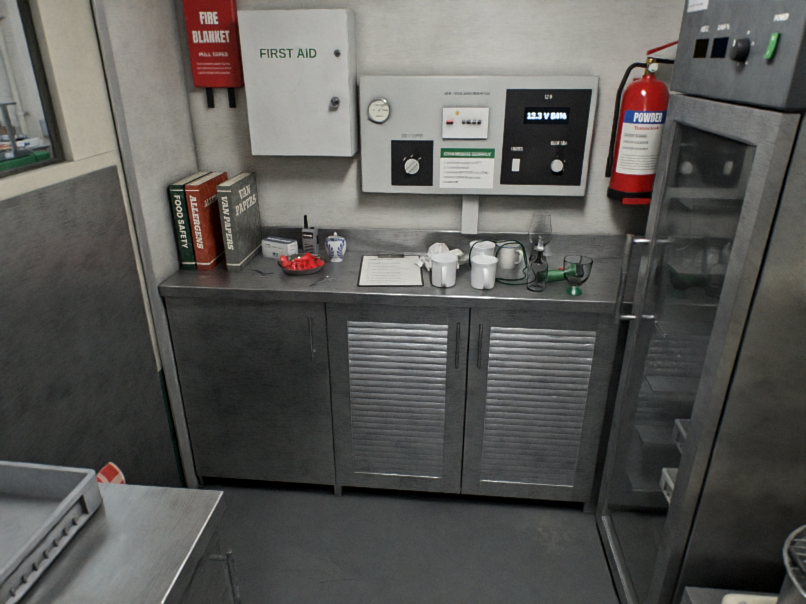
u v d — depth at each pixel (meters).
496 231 2.166
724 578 1.384
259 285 1.905
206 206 1.983
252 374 2.034
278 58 1.854
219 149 2.146
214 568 1.023
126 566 0.855
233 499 2.230
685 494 1.299
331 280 1.937
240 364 2.022
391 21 1.913
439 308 1.858
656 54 1.874
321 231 2.223
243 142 2.127
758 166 1.037
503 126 1.930
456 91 1.901
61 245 1.438
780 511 1.289
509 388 1.963
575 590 1.845
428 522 2.117
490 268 1.832
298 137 1.949
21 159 5.343
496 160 1.977
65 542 0.881
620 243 2.124
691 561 1.373
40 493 0.979
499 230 2.163
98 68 1.565
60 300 1.442
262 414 2.101
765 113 1.019
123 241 1.708
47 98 1.418
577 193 1.995
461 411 2.009
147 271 1.825
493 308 1.817
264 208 2.222
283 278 1.964
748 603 1.142
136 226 1.763
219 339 1.989
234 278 1.966
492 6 1.866
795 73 0.938
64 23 1.424
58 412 1.450
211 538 1.005
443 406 2.013
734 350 1.146
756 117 1.050
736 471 1.258
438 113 1.934
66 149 1.469
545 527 2.092
